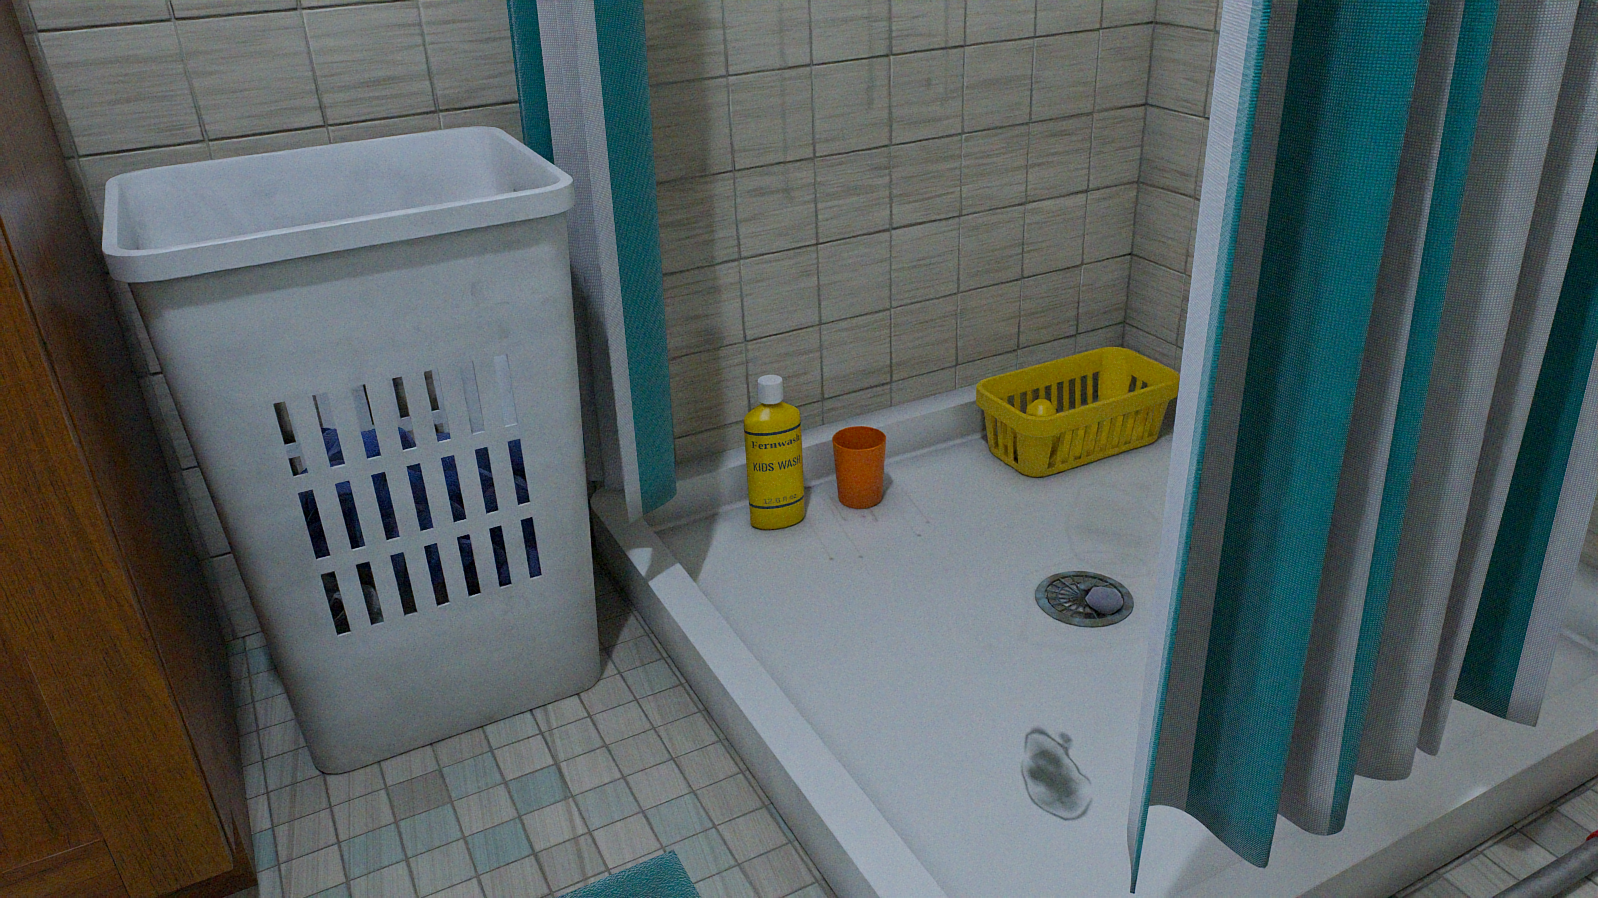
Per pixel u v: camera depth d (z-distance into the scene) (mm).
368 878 1009
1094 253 1715
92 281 1020
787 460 1430
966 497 1527
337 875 1014
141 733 821
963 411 1654
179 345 885
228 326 894
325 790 1109
